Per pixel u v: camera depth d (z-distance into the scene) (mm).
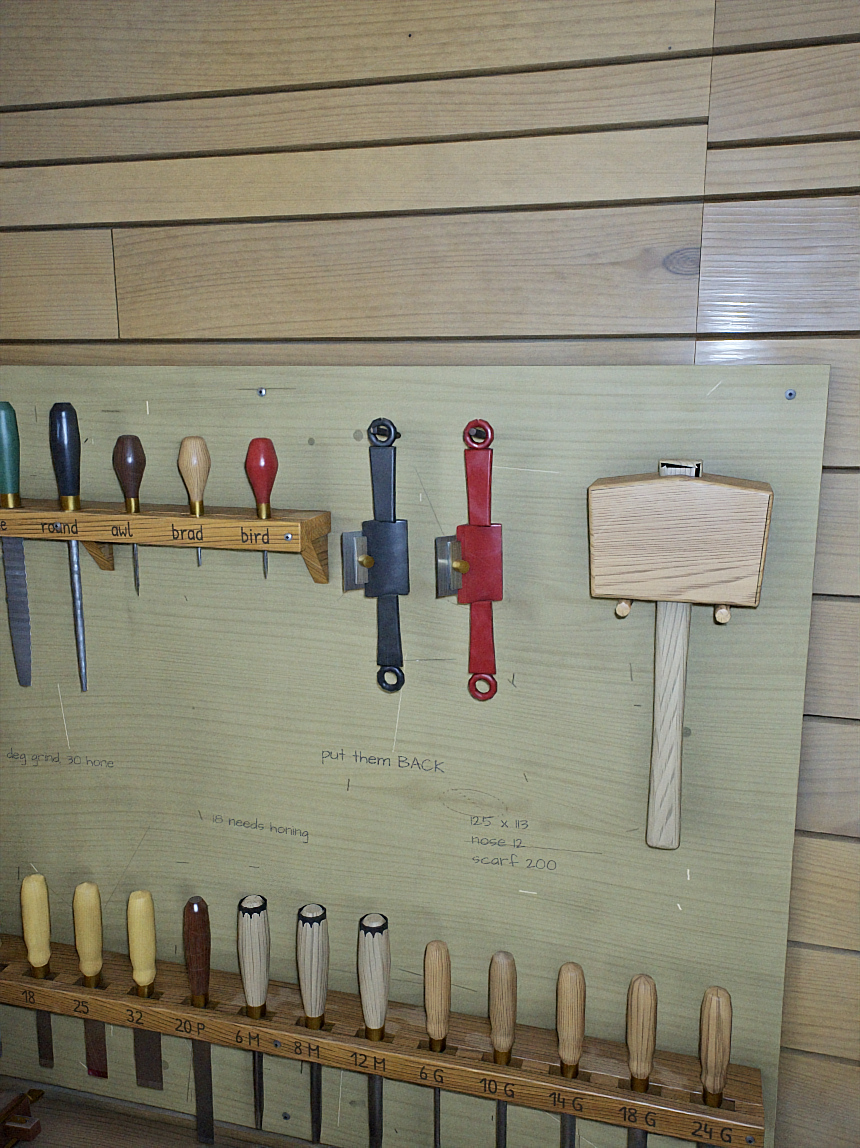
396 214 936
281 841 1078
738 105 836
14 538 1022
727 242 858
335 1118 1129
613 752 955
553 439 912
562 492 919
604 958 1000
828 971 960
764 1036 970
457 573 899
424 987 1064
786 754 910
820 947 961
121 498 1049
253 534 928
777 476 865
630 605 842
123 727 1105
